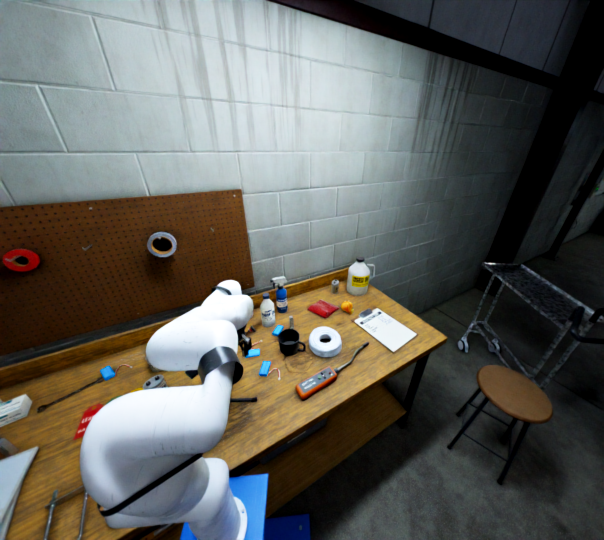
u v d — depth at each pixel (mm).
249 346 804
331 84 1193
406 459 1505
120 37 783
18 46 693
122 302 1096
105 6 742
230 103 1014
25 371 1002
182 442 296
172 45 852
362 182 1555
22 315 932
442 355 2260
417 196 1900
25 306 925
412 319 1407
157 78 867
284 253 1474
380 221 1800
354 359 1139
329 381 1003
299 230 1459
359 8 1109
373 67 1268
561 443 1593
